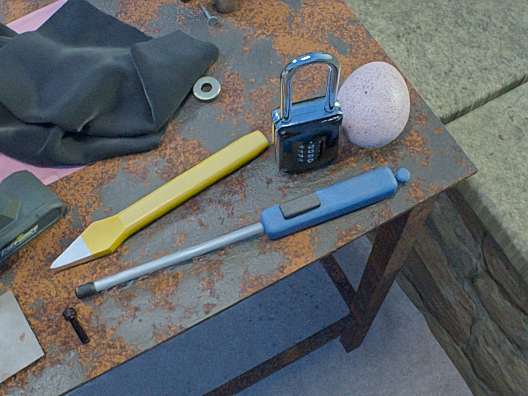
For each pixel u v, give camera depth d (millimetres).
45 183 508
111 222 479
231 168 500
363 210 491
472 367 1062
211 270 473
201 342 1151
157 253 480
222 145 519
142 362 1138
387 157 510
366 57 554
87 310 462
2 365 437
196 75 537
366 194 475
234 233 471
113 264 477
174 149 519
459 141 750
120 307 462
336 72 404
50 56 549
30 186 479
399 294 1180
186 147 519
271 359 927
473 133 754
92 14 582
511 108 769
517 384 909
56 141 497
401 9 841
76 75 527
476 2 844
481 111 768
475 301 941
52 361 446
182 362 1136
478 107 775
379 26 829
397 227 606
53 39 571
